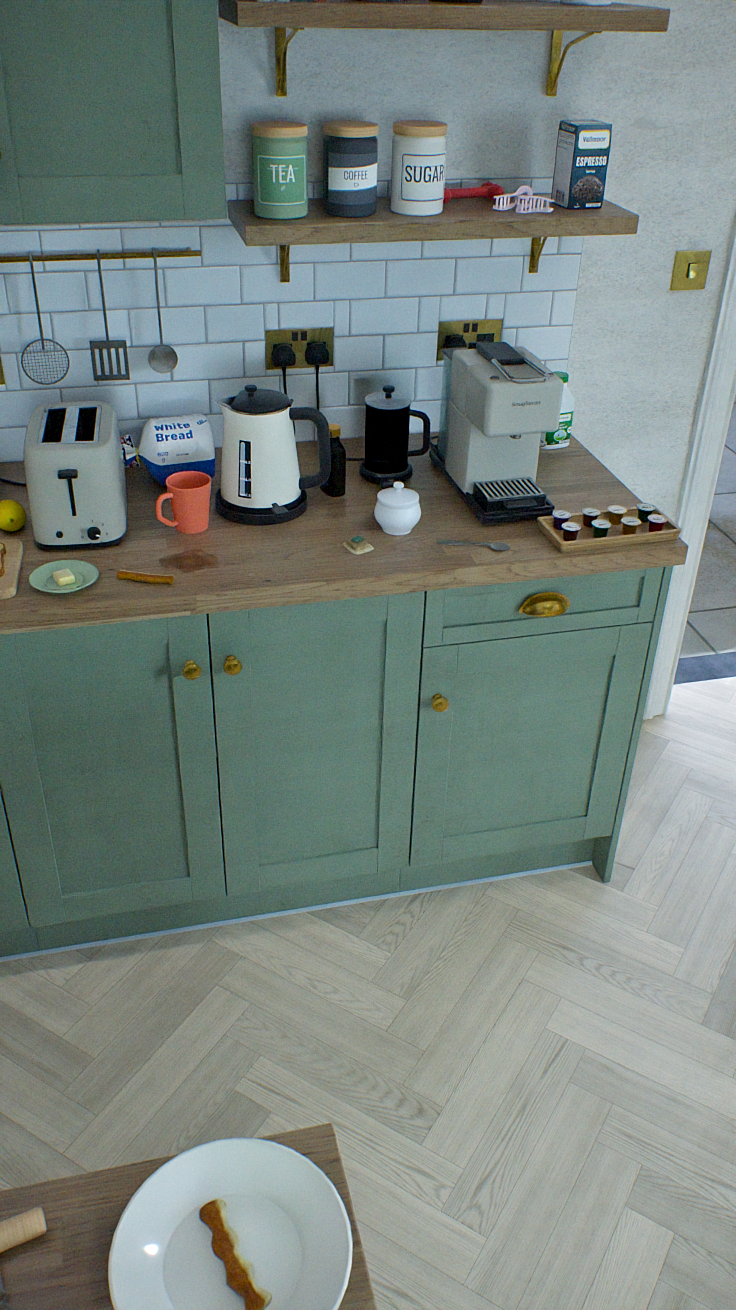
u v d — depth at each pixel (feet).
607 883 8.375
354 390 7.794
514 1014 7.322
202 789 6.931
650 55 7.070
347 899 8.101
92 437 6.780
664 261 7.859
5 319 6.968
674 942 7.890
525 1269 5.907
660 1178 6.365
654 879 8.423
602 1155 6.478
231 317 7.306
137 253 6.821
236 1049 7.038
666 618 9.569
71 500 6.222
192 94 5.570
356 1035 7.151
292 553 6.458
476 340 7.820
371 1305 2.893
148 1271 2.917
